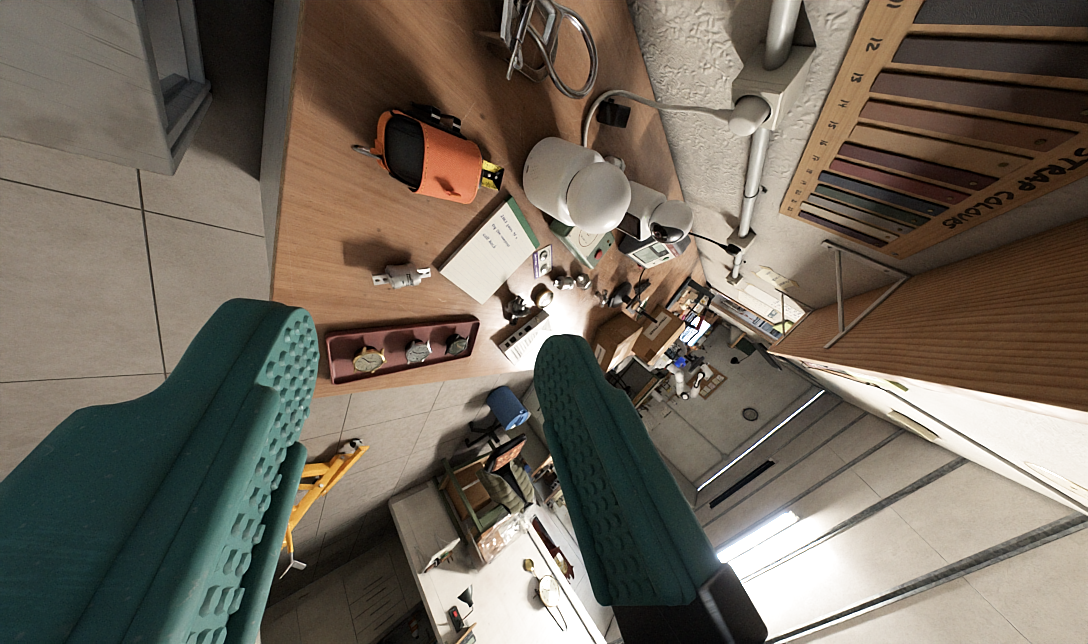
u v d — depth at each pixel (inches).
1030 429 24.37
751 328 96.11
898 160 9.90
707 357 183.14
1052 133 6.67
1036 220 8.99
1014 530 43.54
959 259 12.59
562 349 3.23
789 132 12.28
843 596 57.61
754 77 9.61
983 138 7.68
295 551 79.25
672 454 197.12
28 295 22.18
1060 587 35.45
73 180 20.34
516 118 11.06
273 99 18.10
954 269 12.20
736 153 16.01
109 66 7.87
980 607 40.11
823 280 24.28
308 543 81.27
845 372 58.43
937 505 56.30
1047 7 5.13
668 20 10.82
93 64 7.69
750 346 122.00
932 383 8.18
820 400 140.15
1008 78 6.37
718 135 15.52
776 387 159.07
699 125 15.74
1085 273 6.54
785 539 84.82
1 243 19.89
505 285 17.62
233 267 30.41
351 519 89.77
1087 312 5.79
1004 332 7.26
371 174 9.09
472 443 108.06
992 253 10.62
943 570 47.12
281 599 93.78
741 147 15.25
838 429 107.48
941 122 7.99
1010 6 5.39
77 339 25.65
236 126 24.15
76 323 24.99
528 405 117.04
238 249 29.73
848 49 7.90
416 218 11.10
